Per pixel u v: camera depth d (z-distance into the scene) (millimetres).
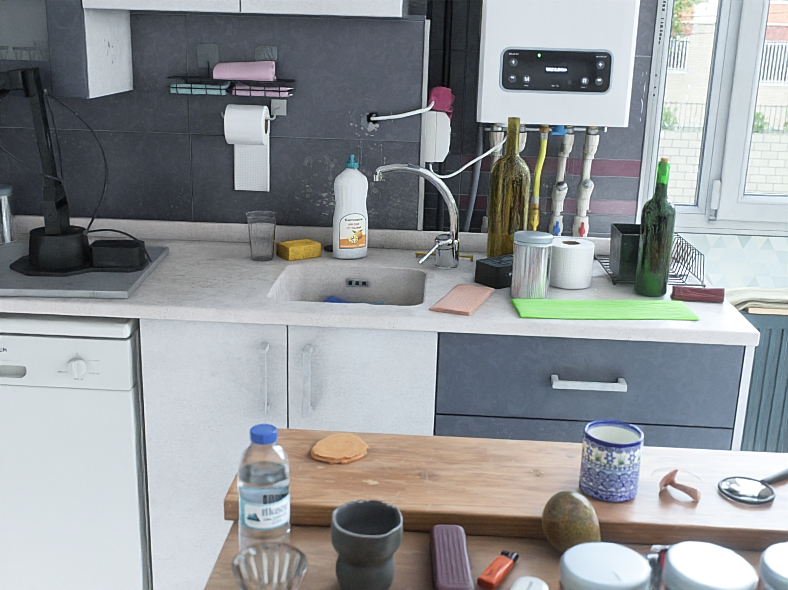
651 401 1950
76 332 1977
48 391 2024
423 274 2271
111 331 1971
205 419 2024
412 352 1952
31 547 2136
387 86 2383
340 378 1978
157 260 2249
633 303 2024
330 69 2380
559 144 2674
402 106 2395
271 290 2074
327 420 2007
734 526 1253
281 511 1115
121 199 2509
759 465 1432
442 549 1188
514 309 1981
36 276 2068
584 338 1920
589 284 2164
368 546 1088
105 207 2518
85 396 2022
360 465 1396
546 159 2688
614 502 1308
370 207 2474
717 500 1322
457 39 2610
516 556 1213
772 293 2633
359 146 2430
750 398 2671
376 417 1998
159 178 2487
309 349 1935
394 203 2467
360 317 1916
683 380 1933
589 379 1945
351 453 1414
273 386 1993
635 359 1926
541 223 2741
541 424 1979
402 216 2475
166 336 1976
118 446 2051
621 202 2709
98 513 2101
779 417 2688
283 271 2232
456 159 2704
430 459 1422
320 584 1159
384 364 1963
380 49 2359
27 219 2521
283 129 2430
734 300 2594
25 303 1953
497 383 1960
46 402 2031
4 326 1983
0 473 2087
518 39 2312
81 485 2083
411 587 1158
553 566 1211
